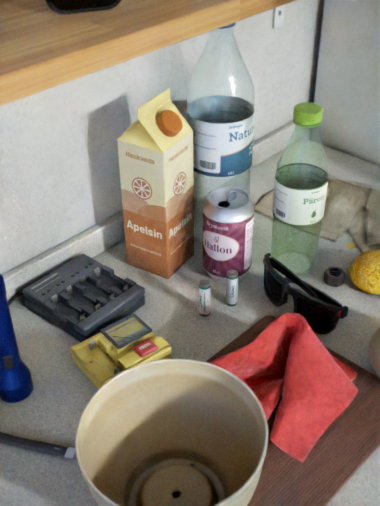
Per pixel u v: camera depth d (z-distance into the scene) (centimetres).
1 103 49.8
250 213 83.7
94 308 81.1
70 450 66.8
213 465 63.8
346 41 110.7
